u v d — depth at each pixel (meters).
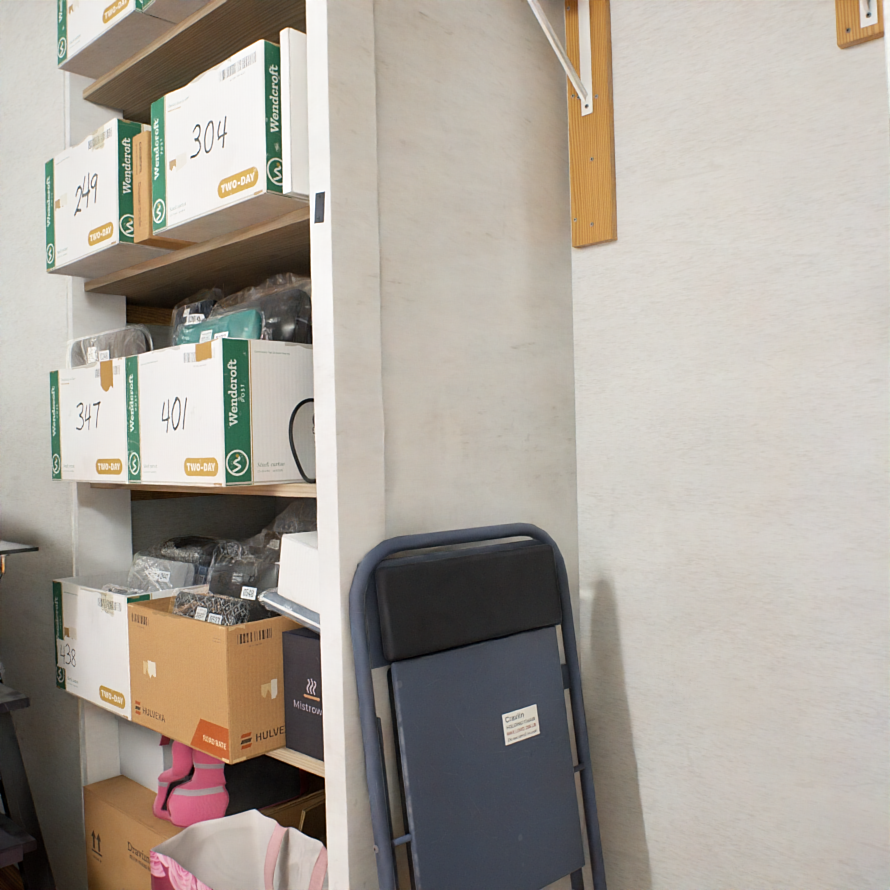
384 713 1.219
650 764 1.502
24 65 1.886
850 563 1.264
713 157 1.396
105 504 1.788
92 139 1.498
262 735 1.300
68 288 1.750
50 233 1.635
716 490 1.408
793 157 1.306
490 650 1.290
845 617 1.270
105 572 1.786
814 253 1.289
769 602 1.350
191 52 1.564
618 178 1.519
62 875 1.847
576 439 1.595
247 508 2.179
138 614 1.439
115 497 1.805
